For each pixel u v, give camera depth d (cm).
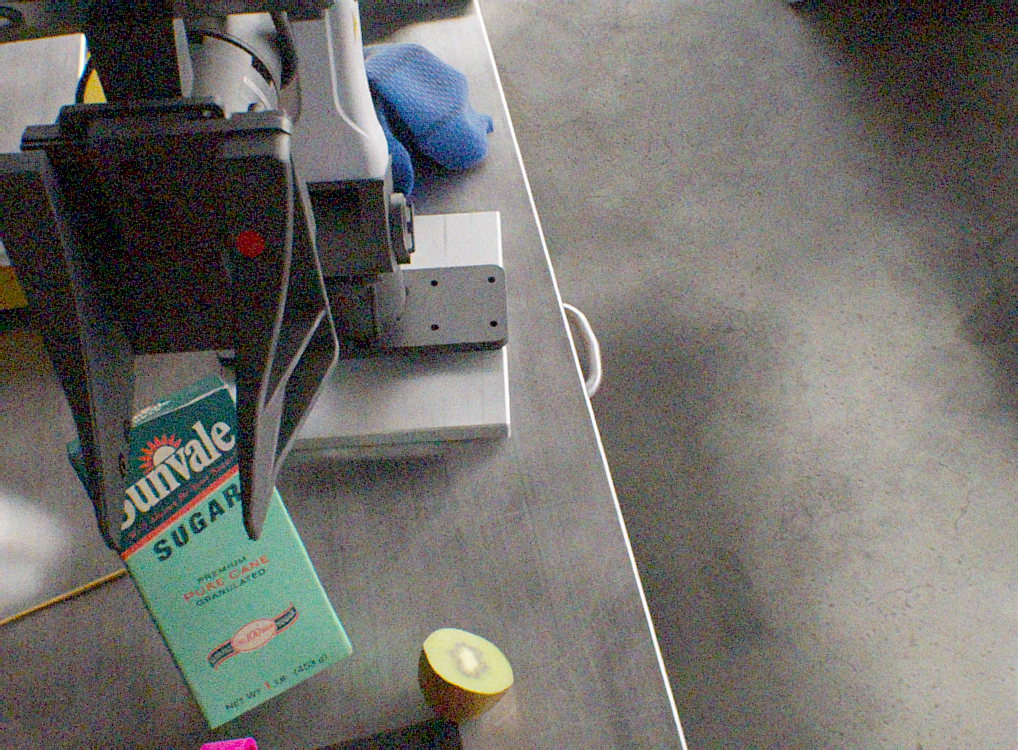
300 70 78.3
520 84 235.5
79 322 41.7
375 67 102.3
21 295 96.3
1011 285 202.6
